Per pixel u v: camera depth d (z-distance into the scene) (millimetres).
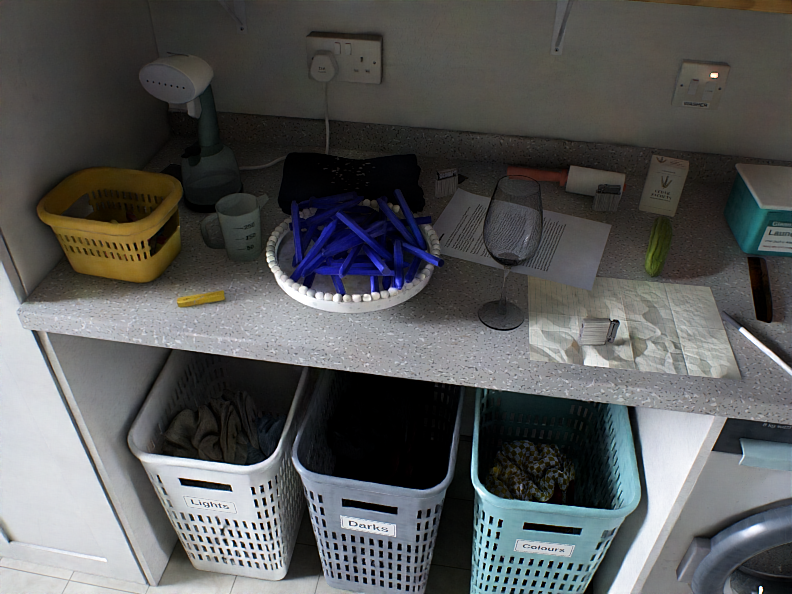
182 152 1439
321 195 1223
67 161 1135
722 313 1045
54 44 1062
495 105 1357
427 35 1291
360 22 1295
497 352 984
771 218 1125
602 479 1506
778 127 1289
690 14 1190
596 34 1239
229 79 1412
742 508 1143
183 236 1199
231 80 1413
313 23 1311
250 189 1324
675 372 954
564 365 965
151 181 1125
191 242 1185
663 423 1228
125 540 1494
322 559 1553
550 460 1481
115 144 1277
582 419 1673
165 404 1506
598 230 1228
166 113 1464
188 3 1323
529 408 1682
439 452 1806
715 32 1202
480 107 1365
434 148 1418
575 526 1288
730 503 1139
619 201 1307
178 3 1326
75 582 1631
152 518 1567
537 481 1466
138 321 1025
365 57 1301
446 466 1546
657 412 1275
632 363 967
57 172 1111
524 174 1332
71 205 1161
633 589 1299
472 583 1545
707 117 1301
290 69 1377
